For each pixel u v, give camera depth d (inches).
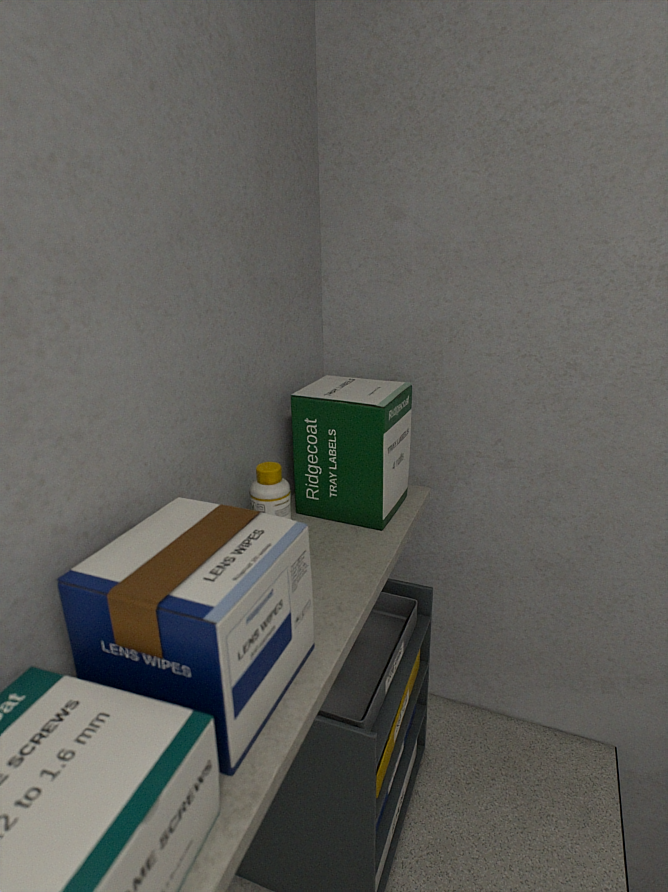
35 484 19.57
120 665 19.60
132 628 18.65
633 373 34.67
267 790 19.08
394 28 33.07
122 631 18.90
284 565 21.03
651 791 44.28
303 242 36.35
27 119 17.82
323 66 35.06
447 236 35.76
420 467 41.87
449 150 34.12
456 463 40.74
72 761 15.66
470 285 36.26
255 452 33.74
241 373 31.18
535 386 36.96
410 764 40.56
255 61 28.98
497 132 32.94
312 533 34.27
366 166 36.08
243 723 19.57
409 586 38.90
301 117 34.16
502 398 37.98
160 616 17.99
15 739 16.38
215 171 26.89
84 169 19.96
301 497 35.93
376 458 32.77
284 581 21.20
